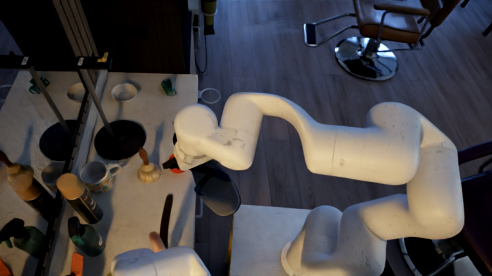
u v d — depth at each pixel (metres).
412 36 2.412
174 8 1.166
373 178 0.486
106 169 1.065
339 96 2.597
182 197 1.091
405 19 2.525
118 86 1.310
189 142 0.532
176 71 1.415
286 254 0.987
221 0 3.183
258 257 0.983
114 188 1.083
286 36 2.970
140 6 1.148
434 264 1.839
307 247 0.722
